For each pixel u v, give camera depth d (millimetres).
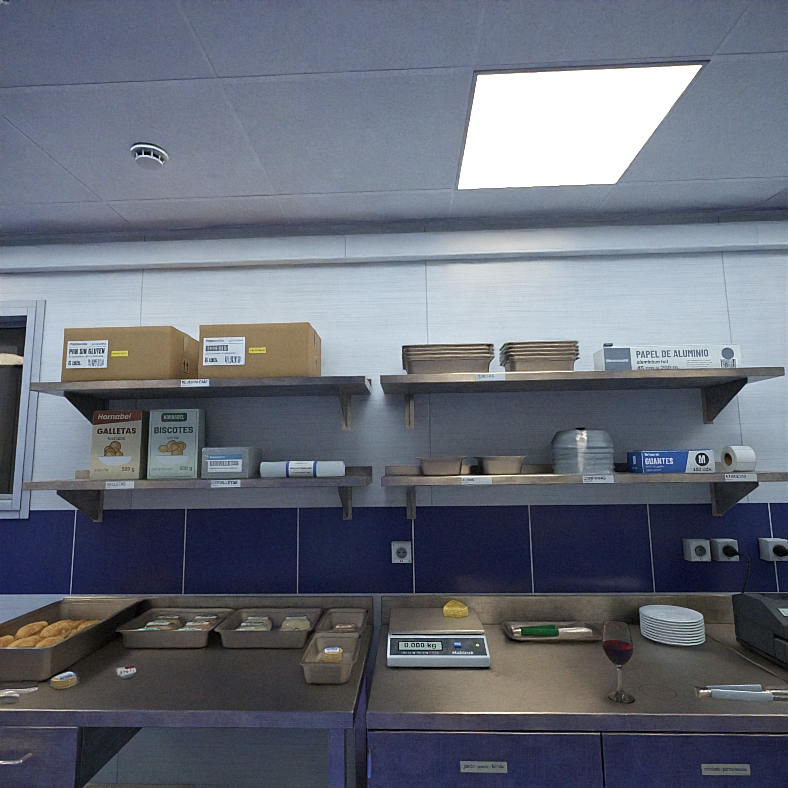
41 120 1511
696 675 1446
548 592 1962
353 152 1688
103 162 1725
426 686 1399
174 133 1579
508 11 1166
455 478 1739
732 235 2063
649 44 1264
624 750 1225
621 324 2086
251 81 1365
